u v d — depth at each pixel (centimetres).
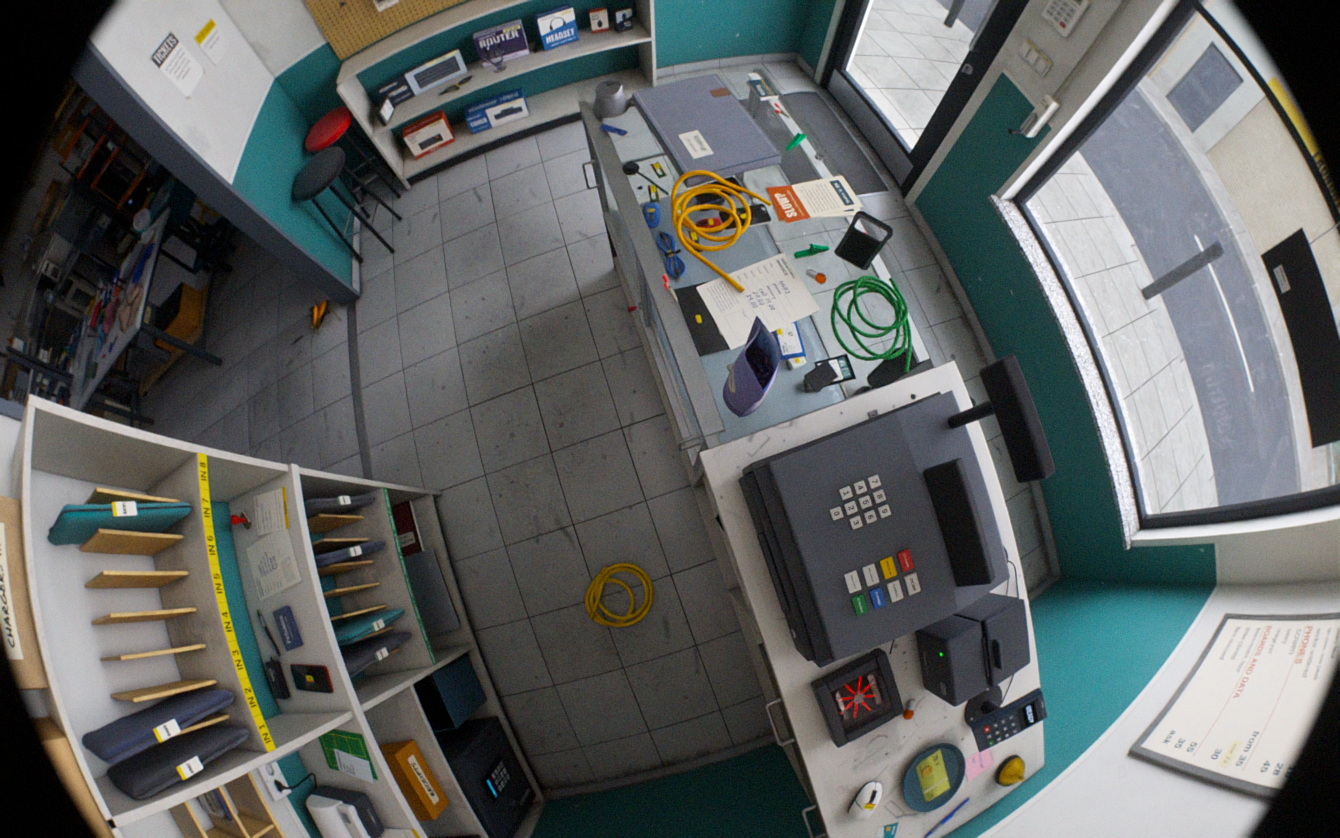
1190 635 61.8
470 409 181.9
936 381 85.3
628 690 161.1
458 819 96.3
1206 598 66.5
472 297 191.6
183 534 53.0
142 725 22.7
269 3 69.5
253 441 179.2
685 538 172.5
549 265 194.1
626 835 111.3
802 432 83.3
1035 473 46.8
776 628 76.7
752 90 100.7
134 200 166.3
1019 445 49.0
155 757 23.1
